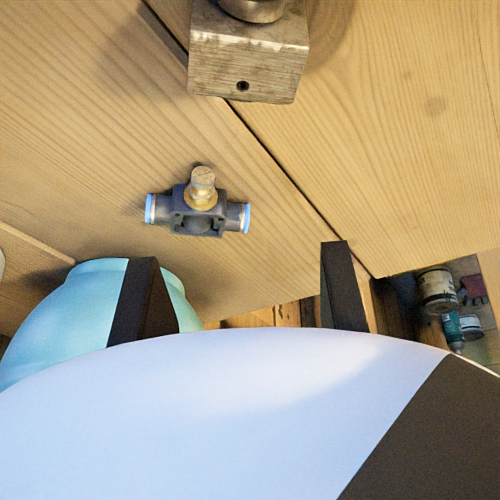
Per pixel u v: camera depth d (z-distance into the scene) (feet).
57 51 0.656
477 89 0.718
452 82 0.707
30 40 0.641
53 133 0.789
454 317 5.741
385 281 7.162
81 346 0.910
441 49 0.658
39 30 0.629
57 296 1.032
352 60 0.672
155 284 0.236
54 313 0.979
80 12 0.607
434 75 0.695
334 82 0.704
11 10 0.606
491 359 7.472
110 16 0.612
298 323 3.824
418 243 1.103
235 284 1.278
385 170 0.877
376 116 0.763
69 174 0.879
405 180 0.903
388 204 0.969
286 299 1.365
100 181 0.897
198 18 0.501
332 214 0.997
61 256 1.147
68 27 0.625
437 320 6.670
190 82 0.546
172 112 0.751
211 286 1.287
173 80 0.699
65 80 0.697
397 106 0.745
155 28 0.630
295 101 0.734
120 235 1.061
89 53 0.658
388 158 0.849
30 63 0.672
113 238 1.071
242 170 0.872
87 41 0.642
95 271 1.106
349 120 0.770
